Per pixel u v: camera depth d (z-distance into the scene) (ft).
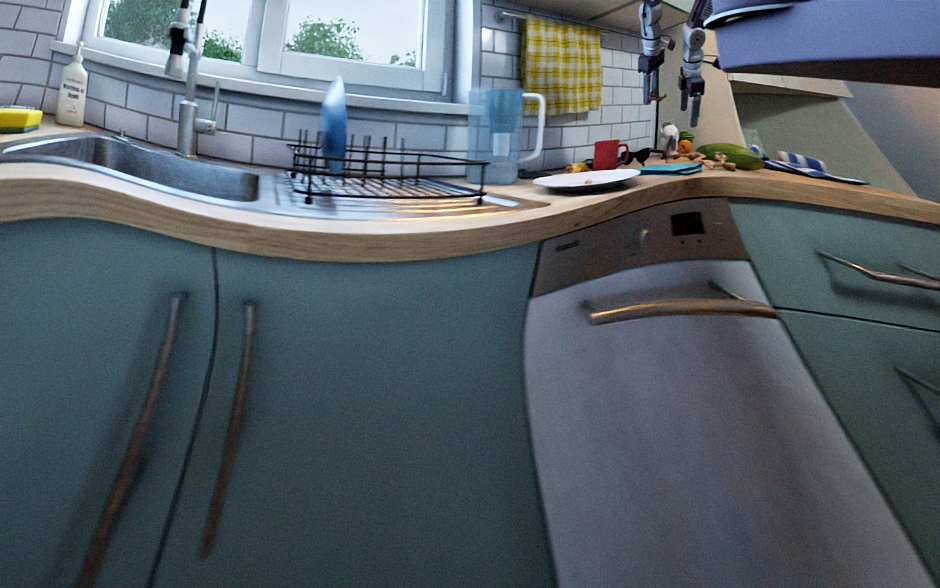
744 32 1.424
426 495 1.144
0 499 0.908
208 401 1.020
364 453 1.110
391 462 1.129
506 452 1.251
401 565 1.094
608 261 1.611
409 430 1.165
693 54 2.581
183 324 1.049
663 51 2.948
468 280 1.409
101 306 0.999
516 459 1.258
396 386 1.188
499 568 1.176
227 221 1.186
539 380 1.357
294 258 1.215
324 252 1.252
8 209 0.958
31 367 0.944
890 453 1.811
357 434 1.115
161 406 0.990
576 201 1.772
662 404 1.509
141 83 2.959
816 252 2.115
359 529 1.075
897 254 2.304
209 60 3.581
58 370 0.954
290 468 1.047
